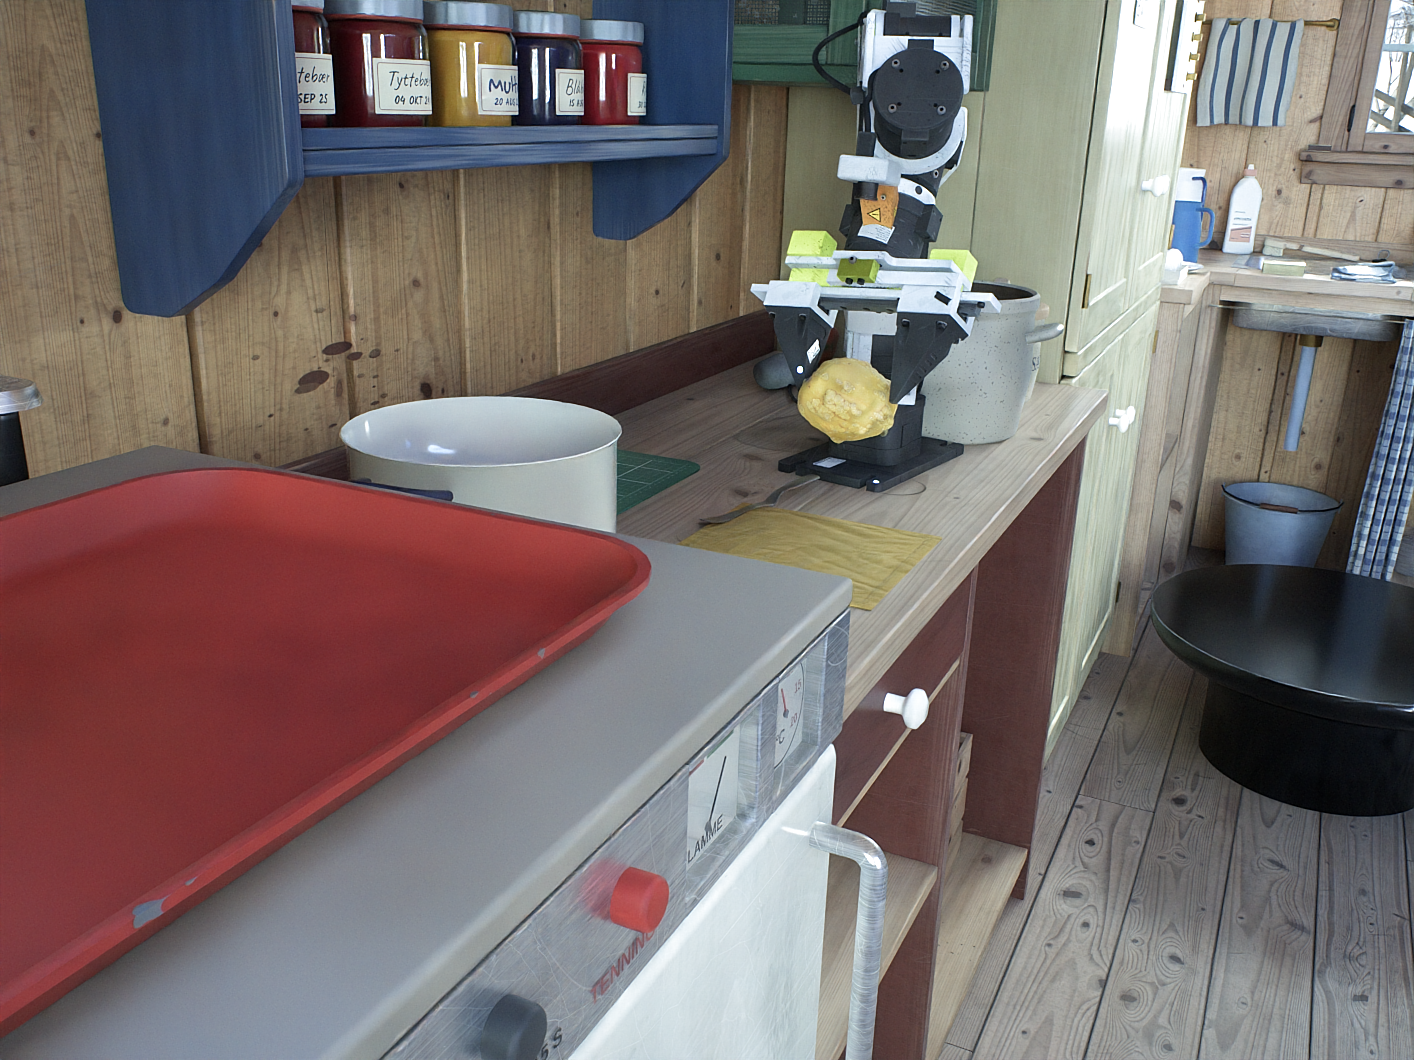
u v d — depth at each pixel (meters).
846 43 1.336
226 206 0.849
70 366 0.894
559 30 1.161
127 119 0.865
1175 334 2.773
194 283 0.882
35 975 0.299
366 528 0.658
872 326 1.306
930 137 0.880
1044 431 1.575
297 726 0.472
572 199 1.446
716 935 0.550
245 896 0.376
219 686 0.502
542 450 1.099
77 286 0.888
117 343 0.926
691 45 1.369
